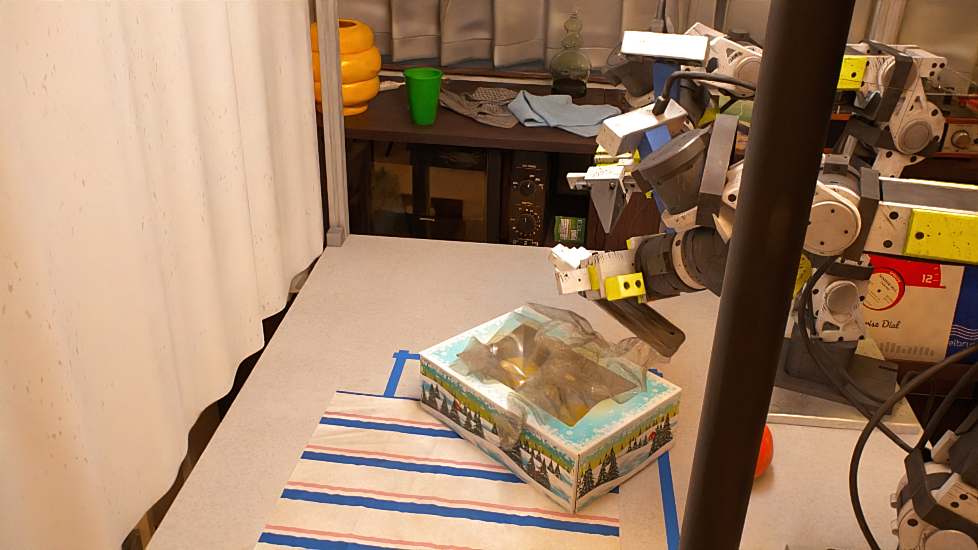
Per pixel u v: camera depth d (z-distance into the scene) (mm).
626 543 996
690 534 269
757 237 220
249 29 1218
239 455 1111
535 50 2259
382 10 2241
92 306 868
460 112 1947
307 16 1467
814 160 210
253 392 1230
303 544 980
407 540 989
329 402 1215
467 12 2200
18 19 722
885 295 1885
